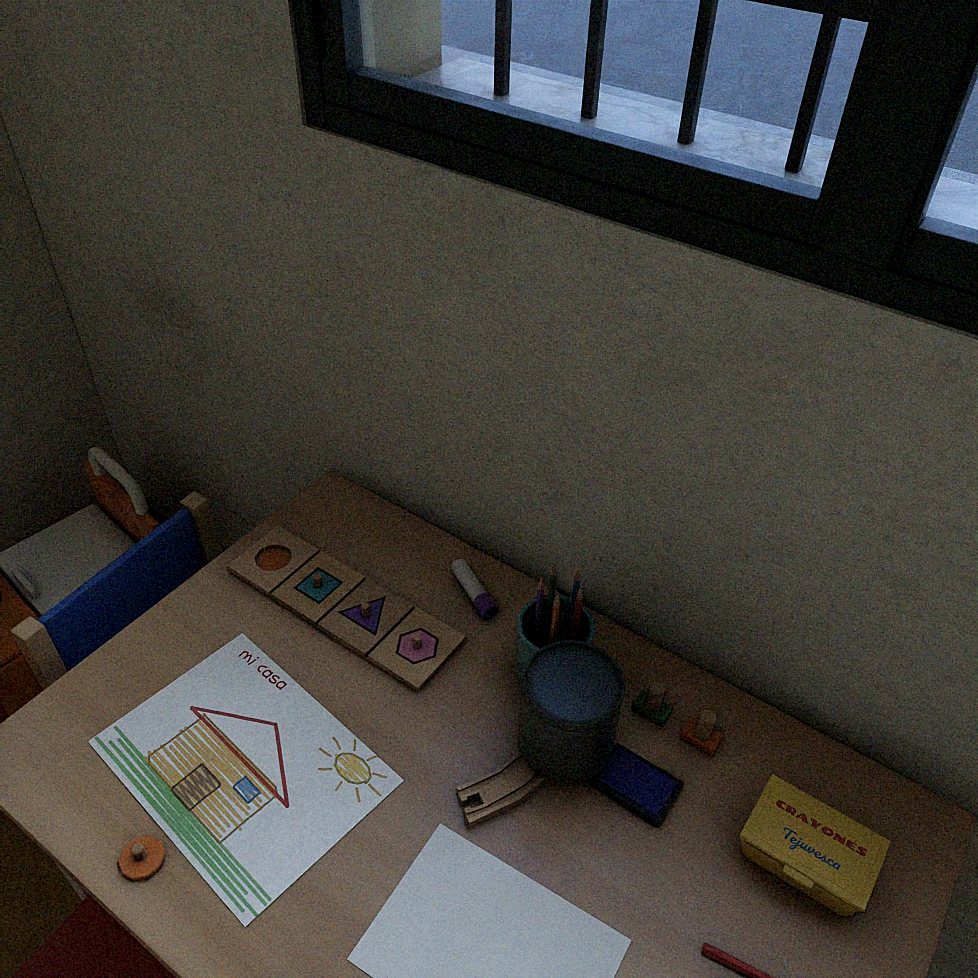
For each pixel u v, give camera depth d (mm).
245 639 1044
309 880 838
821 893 810
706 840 873
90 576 1483
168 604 1083
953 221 809
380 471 1257
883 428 757
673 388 866
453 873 844
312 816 884
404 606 1073
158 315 1384
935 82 593
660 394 880
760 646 995
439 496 1204
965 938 1065
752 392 815
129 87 1110
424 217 936
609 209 803
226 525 1672
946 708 886
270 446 1404
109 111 1163
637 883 841
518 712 978
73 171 1298
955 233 651
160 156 1152
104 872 840
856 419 767
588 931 807
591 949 795
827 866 813
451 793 906
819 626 926
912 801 907
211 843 861
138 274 1351
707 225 755
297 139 984
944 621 830
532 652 943
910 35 586
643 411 906
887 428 755
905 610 849
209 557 1239
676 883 841
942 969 1126
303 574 1108
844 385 756
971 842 970
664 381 868
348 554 1150
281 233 1092
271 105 979
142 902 821
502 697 992
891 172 640
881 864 816
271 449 1408
